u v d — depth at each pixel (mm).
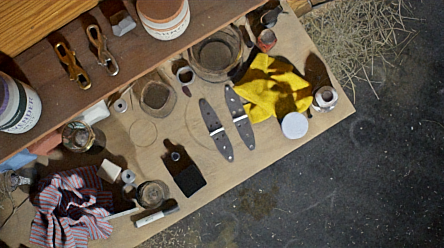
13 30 1007
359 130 2482
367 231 2443
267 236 2441
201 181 1562
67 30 1123
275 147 1614
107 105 1620
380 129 2483
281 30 1644
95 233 1590
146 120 1620
